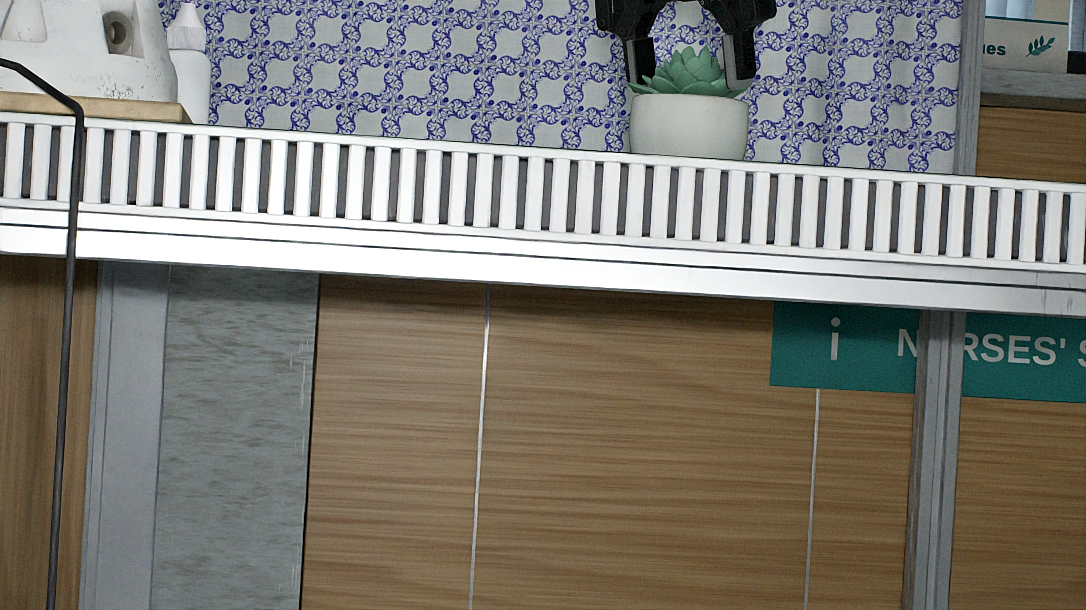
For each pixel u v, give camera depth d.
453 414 2.675
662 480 2.700
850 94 2.512
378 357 2.666
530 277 1.154
